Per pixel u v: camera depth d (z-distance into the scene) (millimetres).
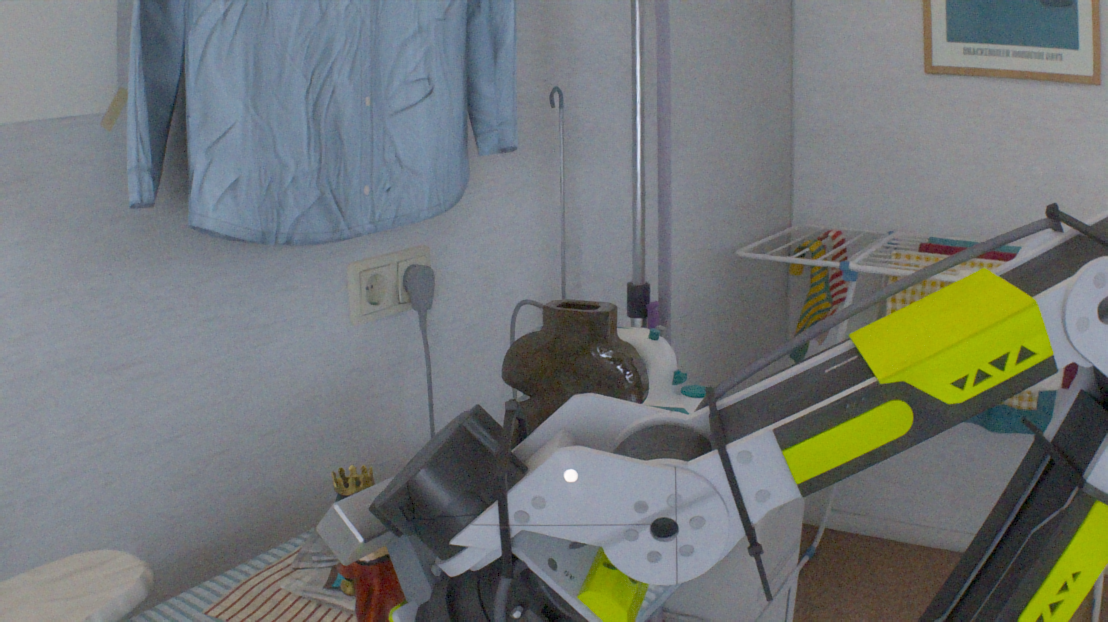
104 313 827
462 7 1086
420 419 1275
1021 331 336
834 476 360
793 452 358
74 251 790
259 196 843
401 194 1045
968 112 2251
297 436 1076
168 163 875
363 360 1164
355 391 1157
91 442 824
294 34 871
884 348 375
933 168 2337
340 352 1127
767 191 2378
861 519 2631
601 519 373
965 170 2289
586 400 432
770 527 1788
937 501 2501
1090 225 378
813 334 421
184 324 917
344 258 1115
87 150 788
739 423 391
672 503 368
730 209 2165
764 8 2250
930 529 2515
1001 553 400
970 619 398
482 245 1355
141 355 871
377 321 1179
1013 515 401
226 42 790
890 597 2273
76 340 801
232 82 800
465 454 392
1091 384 394
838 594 2314
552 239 1515
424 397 1278
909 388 348
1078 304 331
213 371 957
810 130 2506
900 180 2395
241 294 981
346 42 926
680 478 365
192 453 939
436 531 392
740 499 368
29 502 760
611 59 1614
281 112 871
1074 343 335
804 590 2349
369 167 995
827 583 2376
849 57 2399
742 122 2180
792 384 402
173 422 914
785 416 372
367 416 1181
